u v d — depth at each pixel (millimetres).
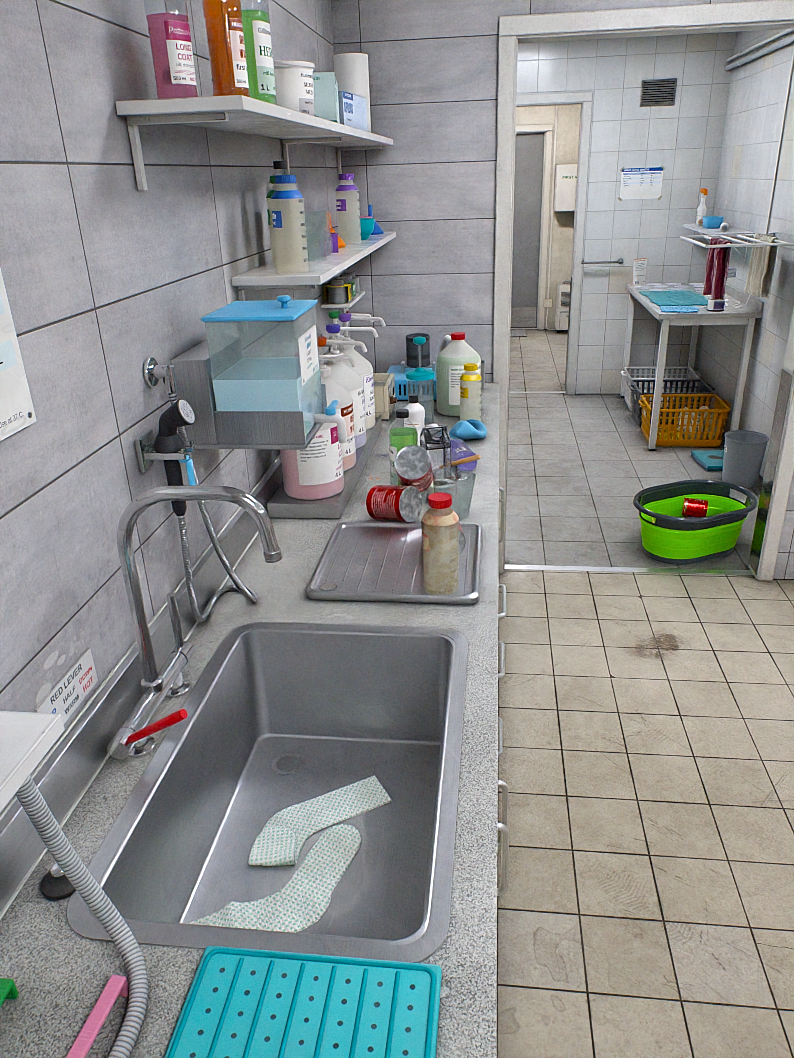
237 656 1477
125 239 1271
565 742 2533
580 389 6405
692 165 5634
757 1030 1674
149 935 908
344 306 2664
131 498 1309
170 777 1177
